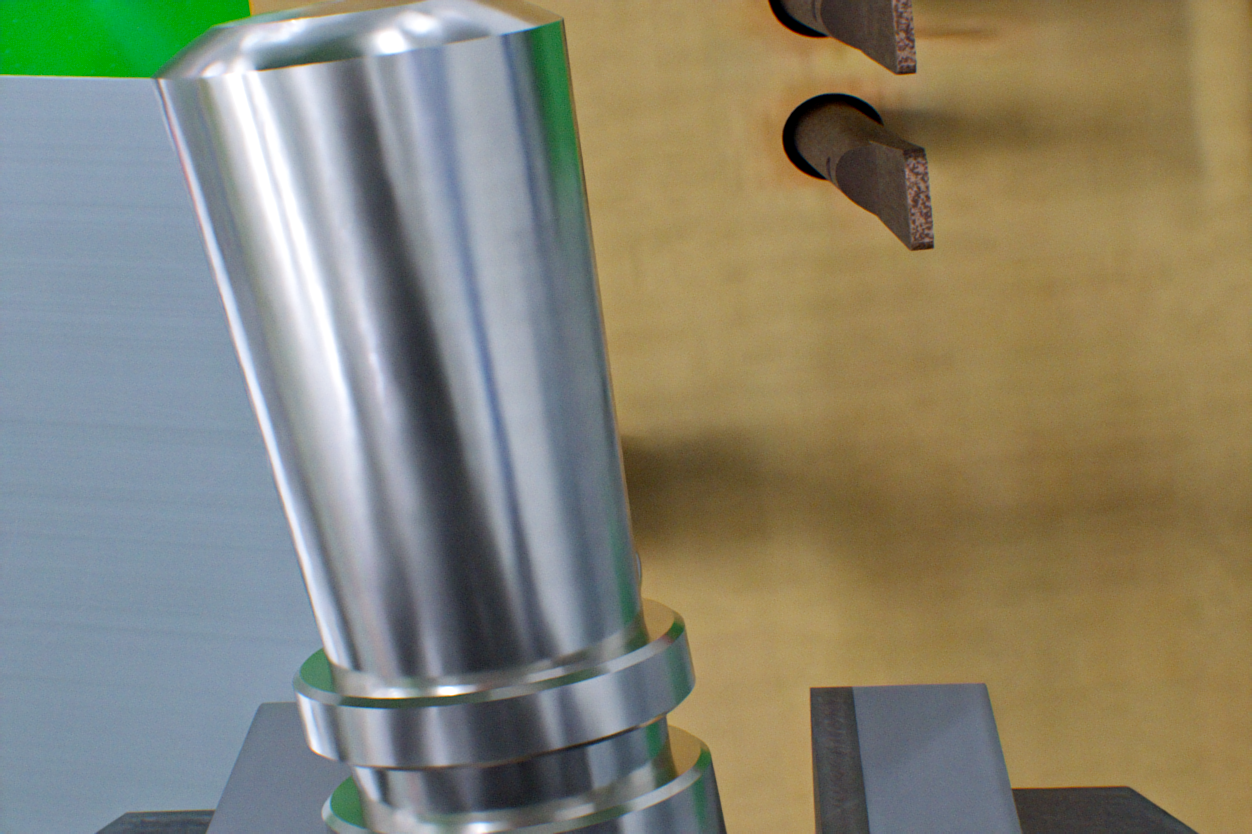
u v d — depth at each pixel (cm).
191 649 53.1
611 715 9.4
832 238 19.5
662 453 19.8
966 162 19.4
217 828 10.9
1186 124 19.5
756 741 20.3
